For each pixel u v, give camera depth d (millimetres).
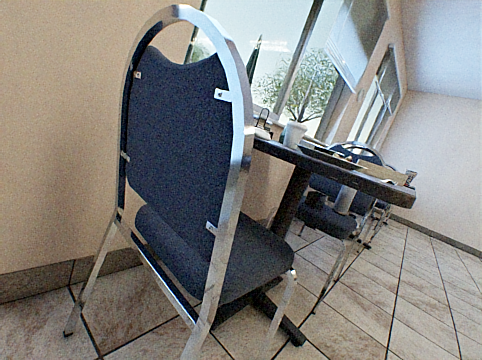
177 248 519
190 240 424
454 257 3189
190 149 397
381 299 1480
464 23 2308
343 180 513
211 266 366
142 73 493
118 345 709
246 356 811
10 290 708
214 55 334
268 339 737
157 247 552
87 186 771
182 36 817
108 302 836
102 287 888
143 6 694
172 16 374
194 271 470
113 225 656
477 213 3764
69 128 673
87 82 663
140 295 911
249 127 297
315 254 1809
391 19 2328
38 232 715
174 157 435
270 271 578
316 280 1447
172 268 508
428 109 4242
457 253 3501
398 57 3077
